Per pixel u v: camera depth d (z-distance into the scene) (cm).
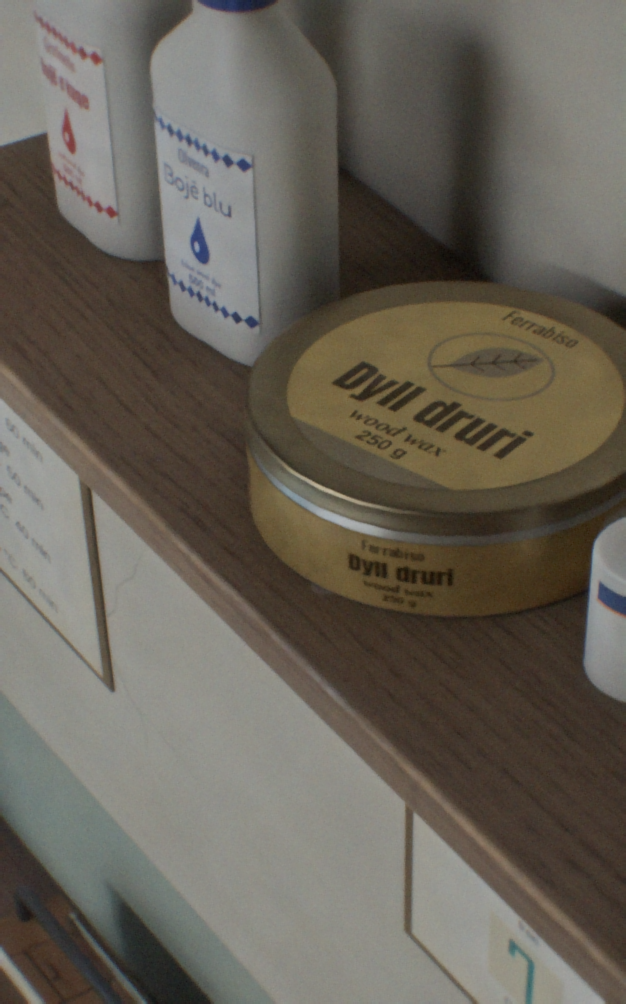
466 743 92.1
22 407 109.0
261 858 174.2
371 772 150.7
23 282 113.7
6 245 115.8
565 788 90.4
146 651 175.0
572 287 107.8
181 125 101.8
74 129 111.2
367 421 97.0
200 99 99.6
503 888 88.8
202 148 101.5
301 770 160.3
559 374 99.0
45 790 212.3
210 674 166.4
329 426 96.8
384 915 159.4
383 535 94.3
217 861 182.6
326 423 97.0
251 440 97.4
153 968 209.1
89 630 182.3
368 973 166.6
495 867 88.6
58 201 116.9
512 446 95.8
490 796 90.2
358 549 95.3
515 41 103.0
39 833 220.2
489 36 104.5
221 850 180.7
